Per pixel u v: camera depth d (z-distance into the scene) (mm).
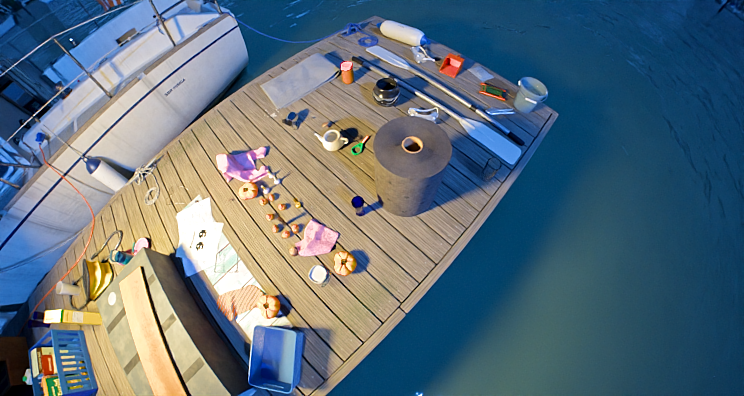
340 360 976
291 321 1042
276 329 1015
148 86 1404
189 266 1124
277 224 1242
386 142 977
